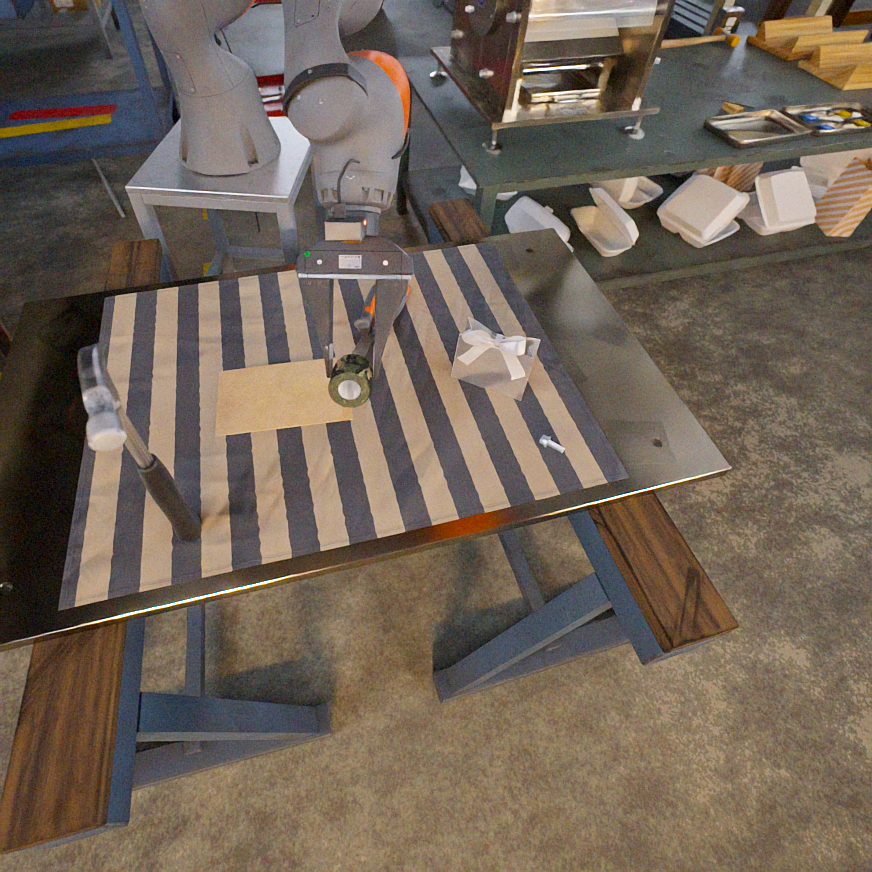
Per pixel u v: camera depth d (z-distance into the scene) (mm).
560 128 1498
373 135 628
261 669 1113
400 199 2194
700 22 2333
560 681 1106
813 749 1035
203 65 1066
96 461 740
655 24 1290
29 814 507
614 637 1119
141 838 934
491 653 951
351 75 581
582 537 796
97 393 431
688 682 1108
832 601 1222
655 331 1809
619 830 951
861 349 1766
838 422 1564
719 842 943
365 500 709
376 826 949
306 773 998
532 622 870
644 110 1400
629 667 1126
